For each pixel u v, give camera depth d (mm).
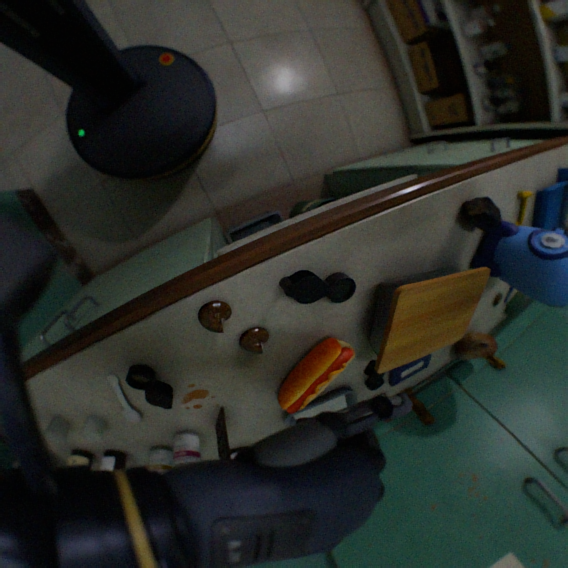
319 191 1100
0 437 231
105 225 871
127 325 225
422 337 291
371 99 915
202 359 274
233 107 798
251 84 762
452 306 281
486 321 493
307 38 688
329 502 65
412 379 489
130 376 231
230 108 797
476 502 237
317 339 314
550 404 305
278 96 819
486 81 556
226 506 55
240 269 232
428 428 415
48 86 475
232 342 274
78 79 283
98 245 899
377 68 828
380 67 827
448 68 704
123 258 968
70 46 187
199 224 851
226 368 292
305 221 253
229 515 53
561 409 281
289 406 311
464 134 938
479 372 466
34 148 586
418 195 250
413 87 804
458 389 459
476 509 225
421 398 479
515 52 402
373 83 870
